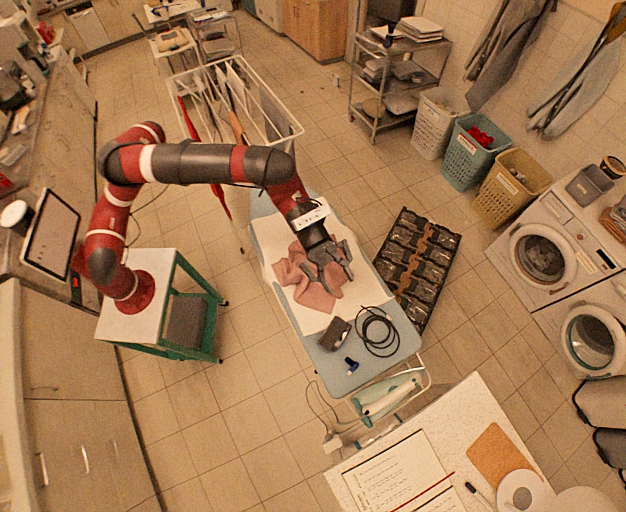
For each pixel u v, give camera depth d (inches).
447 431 31.98
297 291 39.01
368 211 89.59
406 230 80.04
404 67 88.95
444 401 33.74
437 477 29.21
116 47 159.31
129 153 21.03
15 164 56.05
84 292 65.30
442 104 88.65
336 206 90.43
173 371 66.93
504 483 27.99
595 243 48.03
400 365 68.24
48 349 43.27
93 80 138.30
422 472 29.57
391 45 73.63
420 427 32.36
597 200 51.40
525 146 74.00
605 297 49.77
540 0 46.65
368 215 88.88
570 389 63.21
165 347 42.34
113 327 40.15
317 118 111.49
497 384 65.08
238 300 76.13
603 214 48.26
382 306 39.10
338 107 115.23
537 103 60.40
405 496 28.35
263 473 56.64
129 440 52.65
